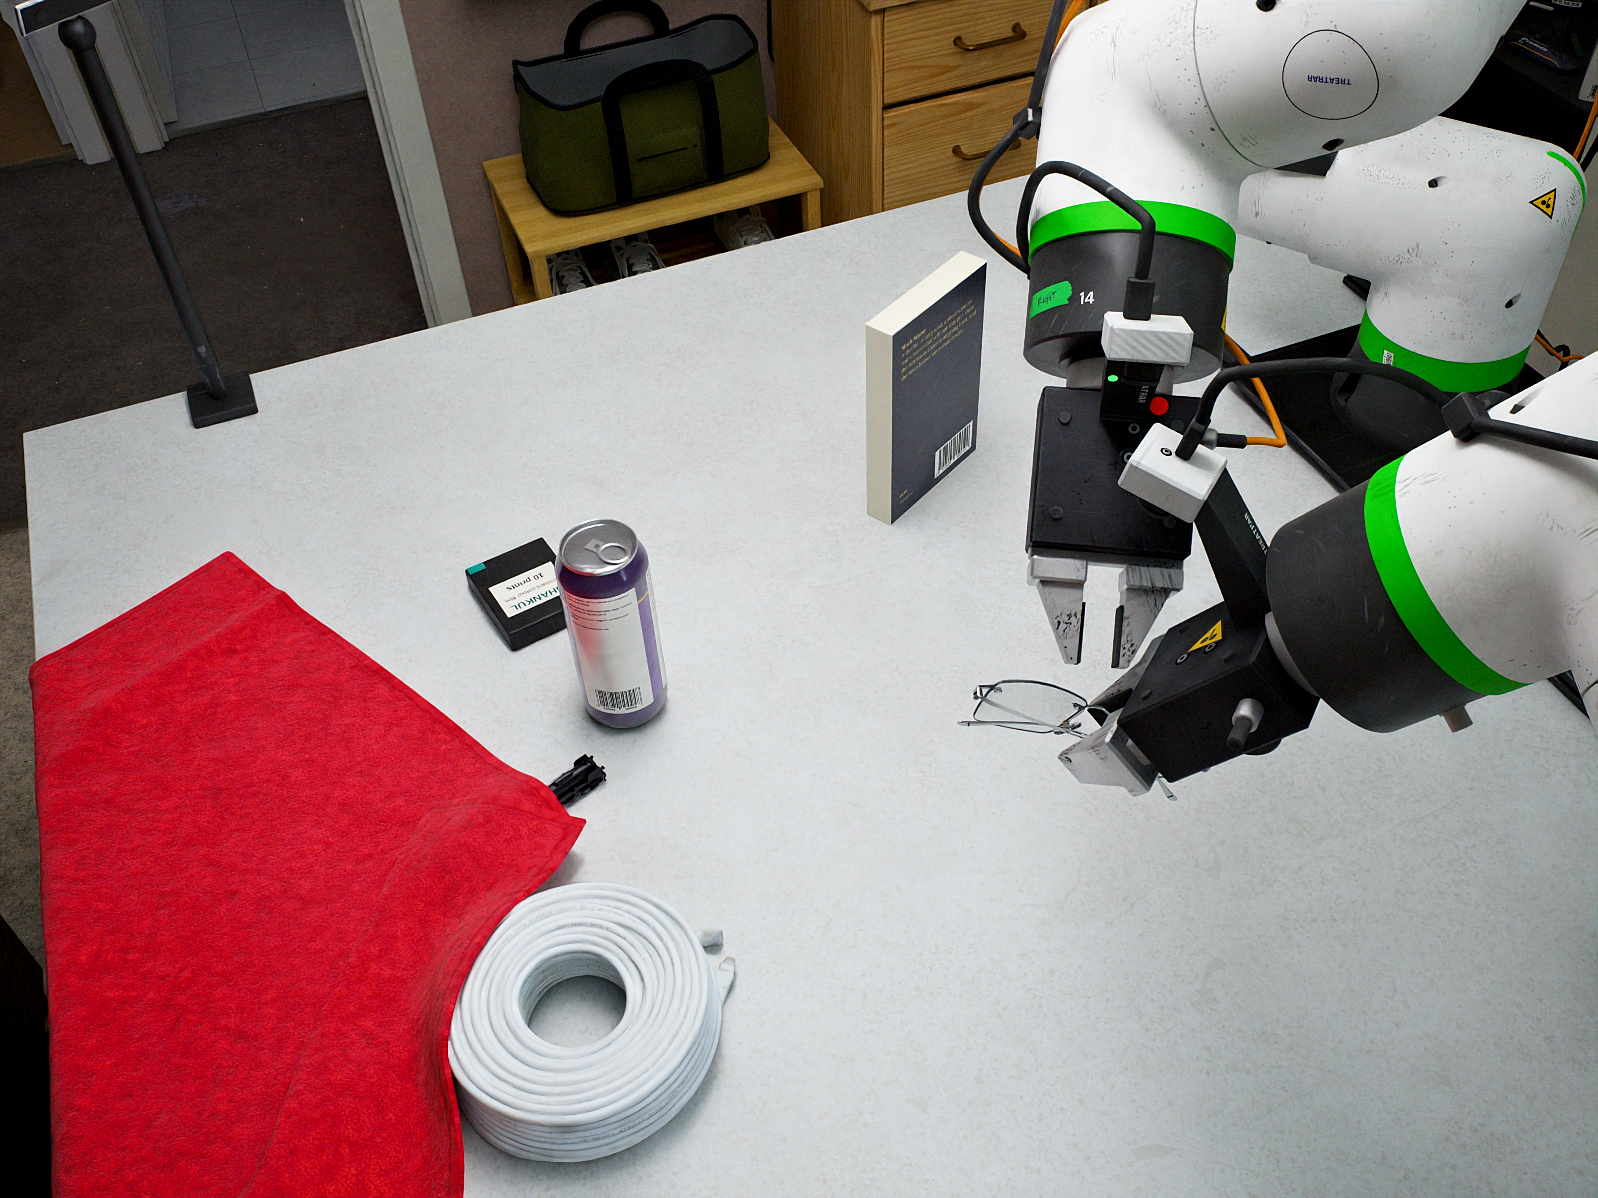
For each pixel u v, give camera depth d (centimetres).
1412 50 61.7
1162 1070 91.0
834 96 230.7
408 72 231.4
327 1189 87.0
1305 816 103.8
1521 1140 86.9
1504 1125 87.6
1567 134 266.8
